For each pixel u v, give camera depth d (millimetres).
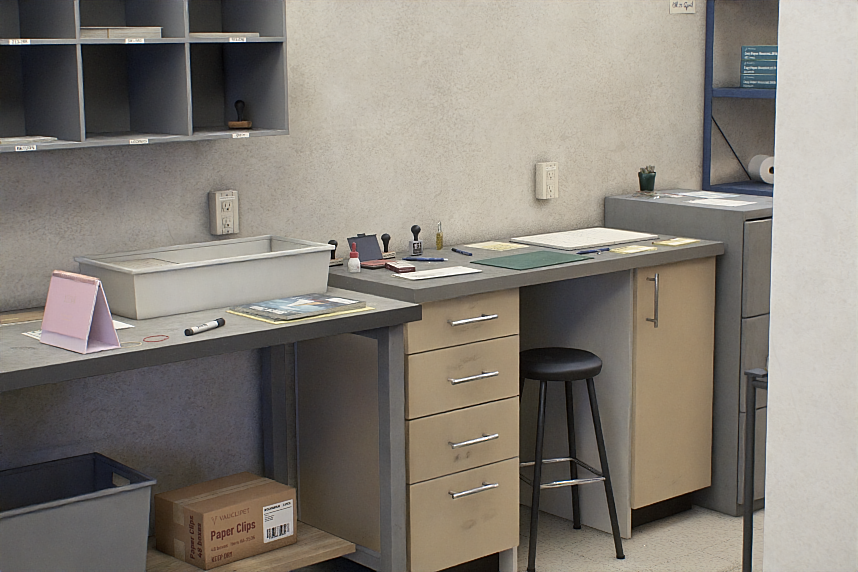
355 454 4303
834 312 2474
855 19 2384
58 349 3393
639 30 5303
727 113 5675
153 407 4188
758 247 4871
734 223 4864
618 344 4724
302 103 4395
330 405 4369
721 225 4905
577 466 4924
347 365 4284
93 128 3957
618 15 5224
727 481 5008
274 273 3973
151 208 4109
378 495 4242
